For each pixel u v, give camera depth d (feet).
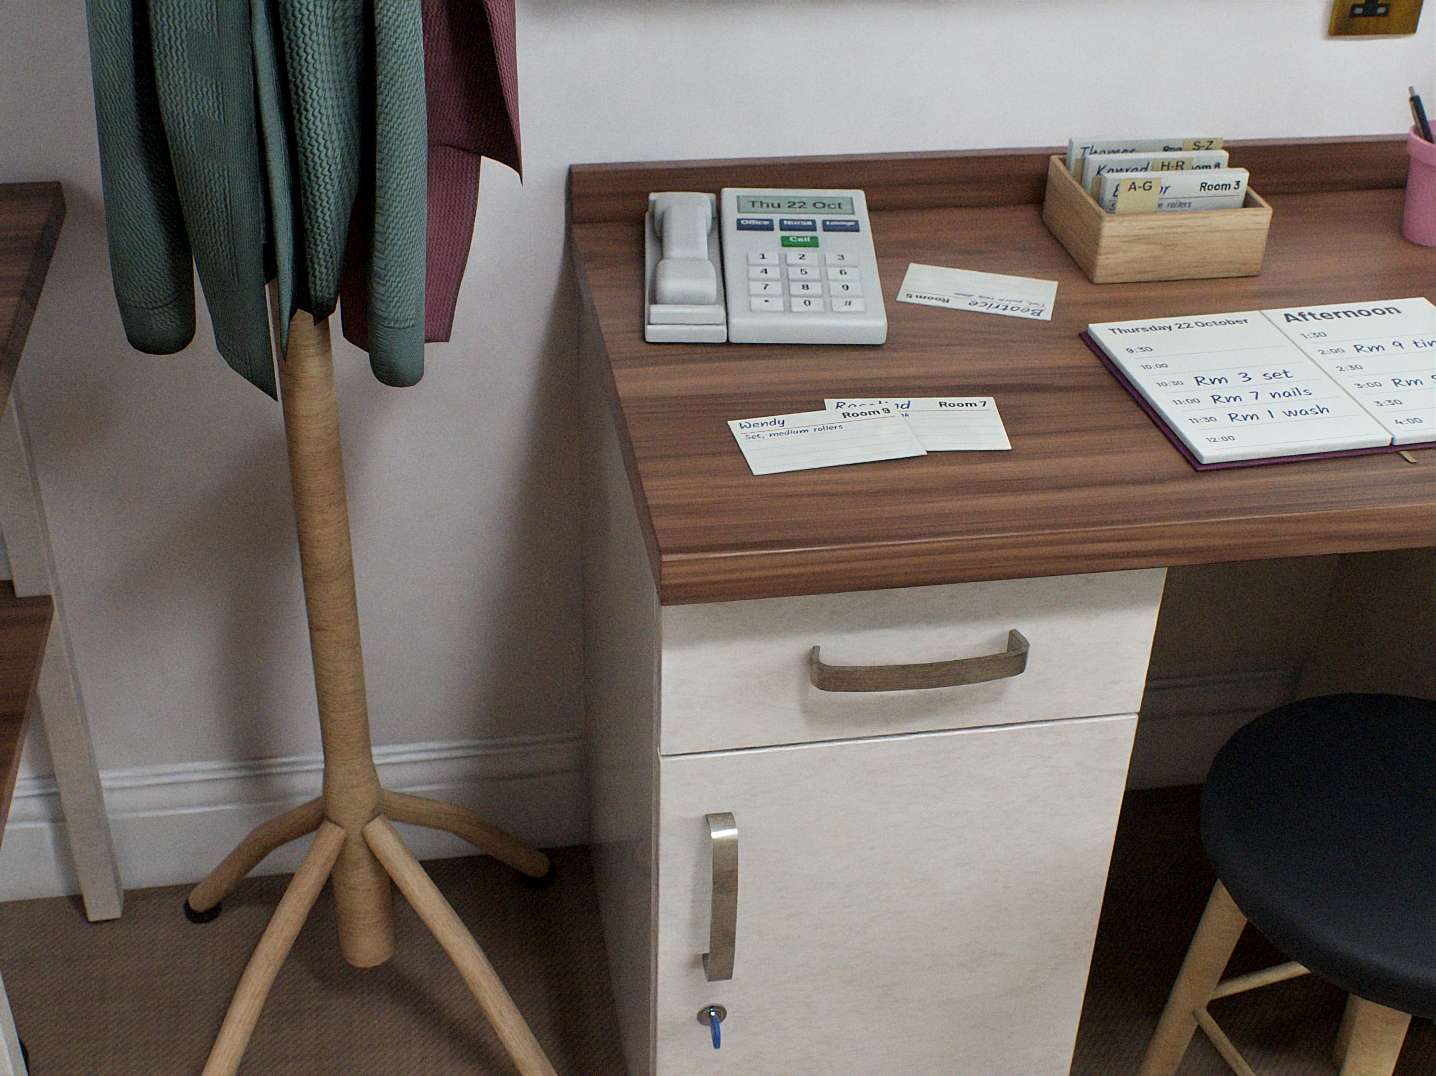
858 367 4.599
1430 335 4.771
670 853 4.476
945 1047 5.057
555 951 6.177
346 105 3.827
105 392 5.398
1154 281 5.091
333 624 4.962
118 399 5.417
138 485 5.584
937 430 4.323
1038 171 5.474
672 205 4.946
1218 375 4.543
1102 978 6.150
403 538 5.855
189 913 6.221
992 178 5.460
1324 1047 5.925
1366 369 4.595
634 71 5.153
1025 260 5.184
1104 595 4.275
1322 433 4.309
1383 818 4.576
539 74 5.109
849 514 4.011
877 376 4.562
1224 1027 5.984
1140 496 4.113
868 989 4.872
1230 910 4.995
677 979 4.721
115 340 5.315
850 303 4.701
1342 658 6.460
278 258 3.825
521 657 6.194
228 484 5.637
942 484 4.130
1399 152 5.659
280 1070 5.716
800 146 5.365
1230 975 6.179
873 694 4.315
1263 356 4.639
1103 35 5.345
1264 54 5.469
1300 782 4.696
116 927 6.208
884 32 5.221
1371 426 4.345
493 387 5.617
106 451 5.502
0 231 4.661
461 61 4.217
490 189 5.267
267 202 3.796
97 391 5.392
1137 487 4.146
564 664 6.243
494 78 4.247
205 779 6.188
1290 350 4.672
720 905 4.442
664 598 3.893
